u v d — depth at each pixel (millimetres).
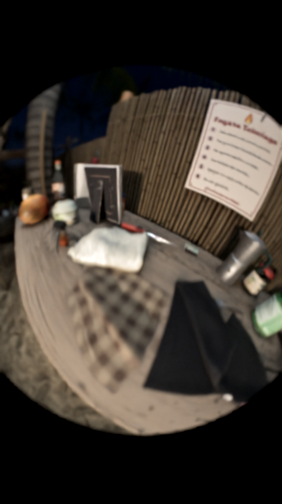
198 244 483
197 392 58
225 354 94
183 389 66
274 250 245
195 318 160
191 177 351
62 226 213
